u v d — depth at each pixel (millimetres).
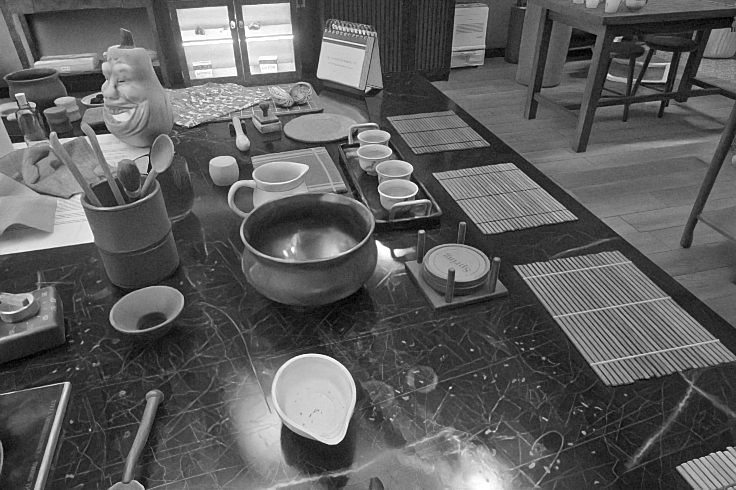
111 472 423
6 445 433
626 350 529
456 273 594
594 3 2668
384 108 1147
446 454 433
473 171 873
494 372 507
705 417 460
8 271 655
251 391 491
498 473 418
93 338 553
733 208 2103
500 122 3373
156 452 438
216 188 838
